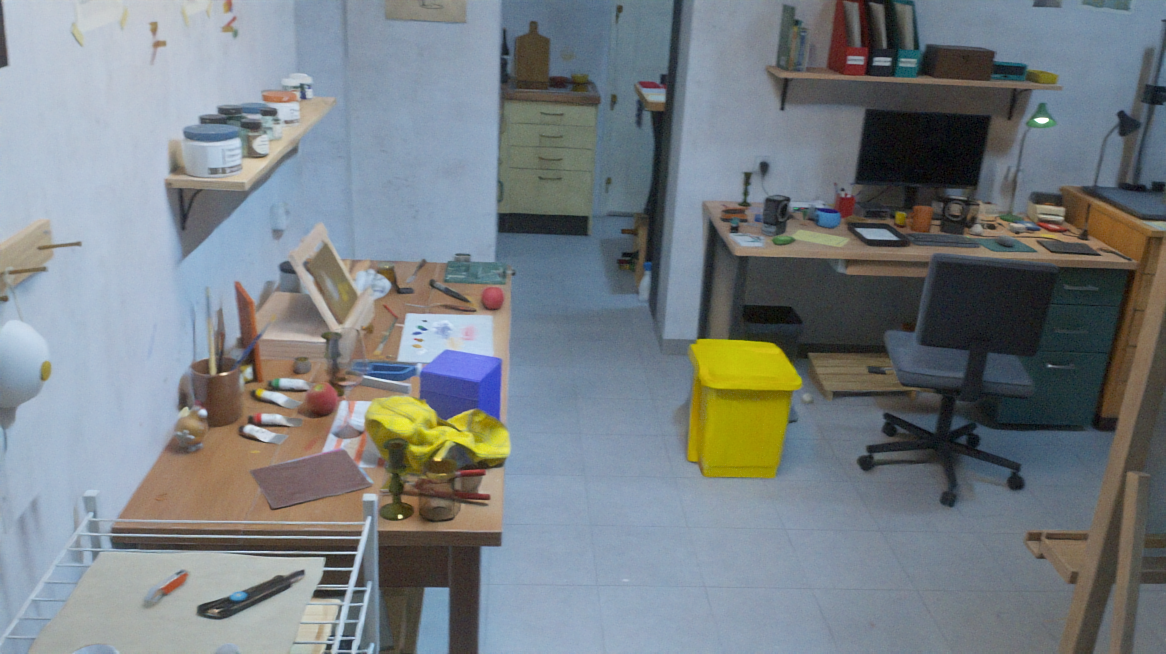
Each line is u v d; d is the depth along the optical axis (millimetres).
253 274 2799
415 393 2409
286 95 2610
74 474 1675
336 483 2001
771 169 4557
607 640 2864
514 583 3086
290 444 2146
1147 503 1683
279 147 2394
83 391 1703
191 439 2064
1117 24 4424
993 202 4641
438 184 4488
